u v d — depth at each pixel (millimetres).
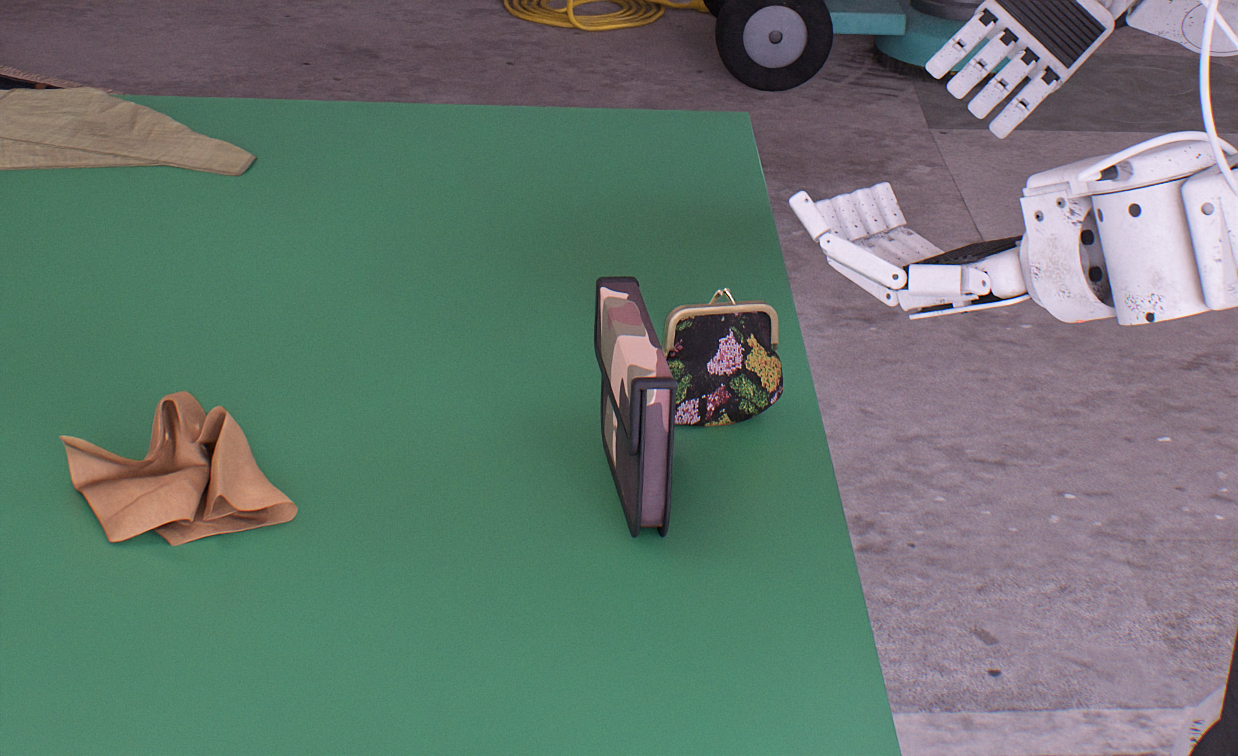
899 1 5970
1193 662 3666
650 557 1970
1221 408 4407
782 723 1770
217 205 2557
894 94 5762
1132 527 4023
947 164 5390
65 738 1717
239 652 1825
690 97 5699
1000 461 4211
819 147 5455
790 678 1822
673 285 2426
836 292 4794
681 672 1825
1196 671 3645
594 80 5775
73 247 2451
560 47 5965
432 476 2074
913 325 4675
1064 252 1936
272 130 2746
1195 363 4566
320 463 2086
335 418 2158
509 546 1978
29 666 1795
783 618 1896
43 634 1834
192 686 1783
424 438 2132
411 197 2595
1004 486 4134
